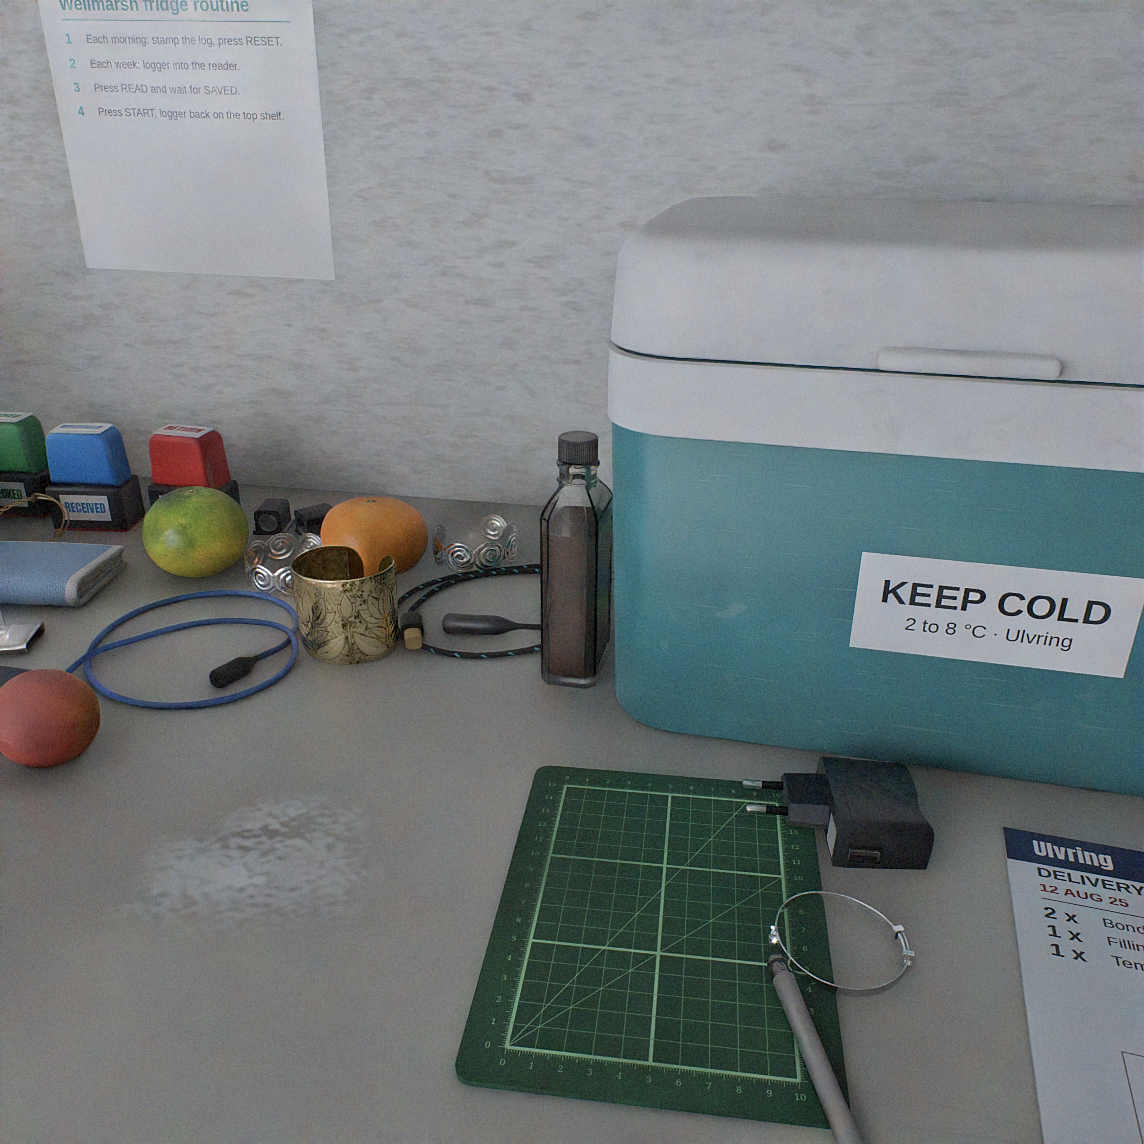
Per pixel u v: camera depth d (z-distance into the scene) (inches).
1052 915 16.38
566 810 18.62
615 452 19.36
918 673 19.13
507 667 23.52
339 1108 13.26
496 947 15.62
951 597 18.30
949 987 15.12
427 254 30.16
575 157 28.30
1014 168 26.47
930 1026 14.49
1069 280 15.77
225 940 15.88
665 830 18.13
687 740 20.89
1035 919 16.30
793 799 18.15
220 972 15.30
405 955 15.62
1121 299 15.69
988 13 25.18
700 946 15.66
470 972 15.32
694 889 16.78
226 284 31.69
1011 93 25.79
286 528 30.65
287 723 21.37
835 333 16.83
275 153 29.70
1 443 30.75
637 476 18.91
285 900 16.67
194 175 30.37
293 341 32.07
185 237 31.25
